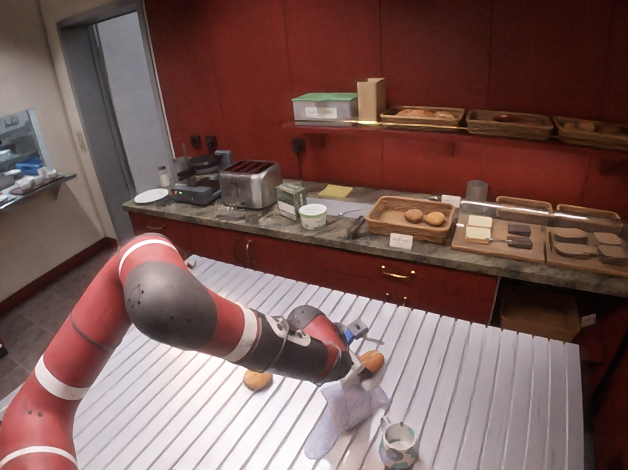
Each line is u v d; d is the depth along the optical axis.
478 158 1.767
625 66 1.271
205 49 2.146
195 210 2.025
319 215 1.668
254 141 2.312
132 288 0.481
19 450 0.490
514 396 0.950
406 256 1.498
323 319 0.838
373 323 1.295
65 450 0.541
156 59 2.338
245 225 1.816
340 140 2.056
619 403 1.267
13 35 2.469
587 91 1.396
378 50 1.734
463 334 1.186
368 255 1.615
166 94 2.442
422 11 1.559
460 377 1.036
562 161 1.584
